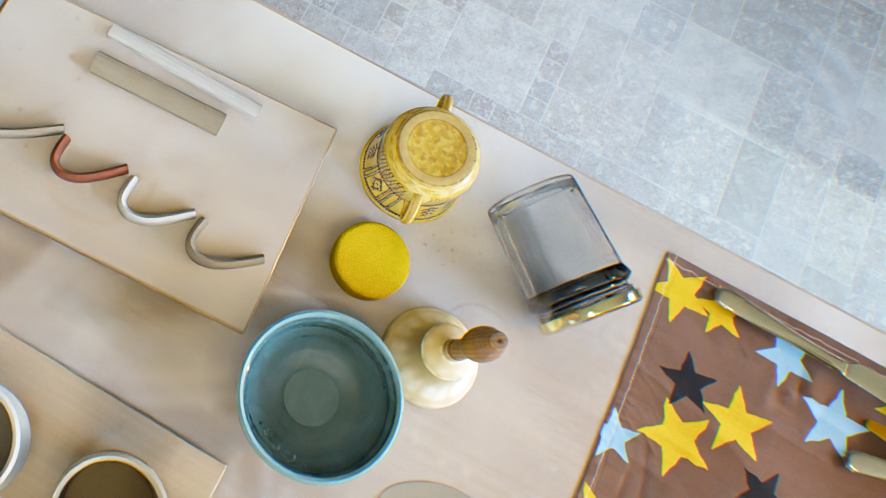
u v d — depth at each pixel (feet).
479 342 2.198
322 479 2.362
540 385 2.650
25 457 2.340
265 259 2.673
